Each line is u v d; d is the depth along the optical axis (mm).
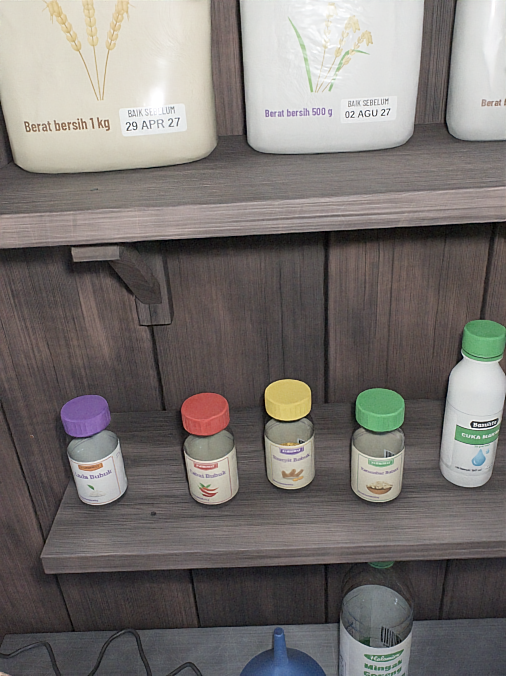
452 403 512
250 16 407
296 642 830
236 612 848
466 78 430
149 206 357
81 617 854
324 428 628
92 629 867
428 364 647
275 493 550
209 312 618
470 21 414
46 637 859
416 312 616
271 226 362
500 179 362
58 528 529
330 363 647
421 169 392
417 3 398
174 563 505
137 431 642
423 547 494
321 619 854
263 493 551
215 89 514
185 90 415
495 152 420
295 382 527
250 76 427
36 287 605
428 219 359
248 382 659
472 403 496
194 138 430
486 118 435
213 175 410
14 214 359
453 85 443
